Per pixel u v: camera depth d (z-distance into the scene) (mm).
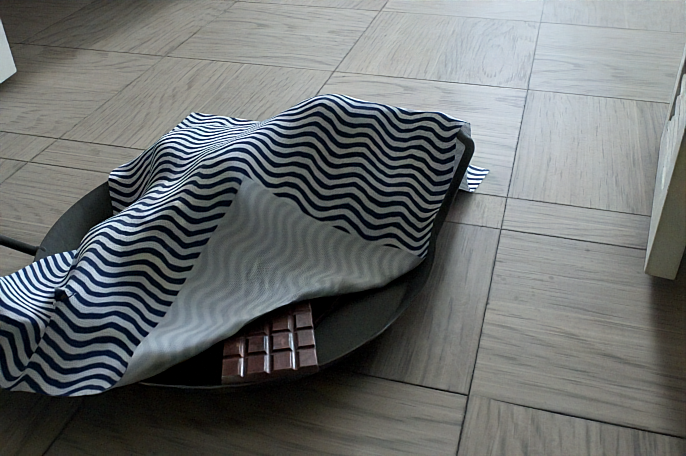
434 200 726
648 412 545
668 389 563
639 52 1146
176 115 1001
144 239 629
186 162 722
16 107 1040
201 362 600
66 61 1185
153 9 1401
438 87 1053
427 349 608
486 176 840
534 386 570
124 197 787
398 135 743
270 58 1168
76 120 997
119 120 993
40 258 682
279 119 727
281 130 708
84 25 1335
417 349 608
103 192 784
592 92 1025
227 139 746
